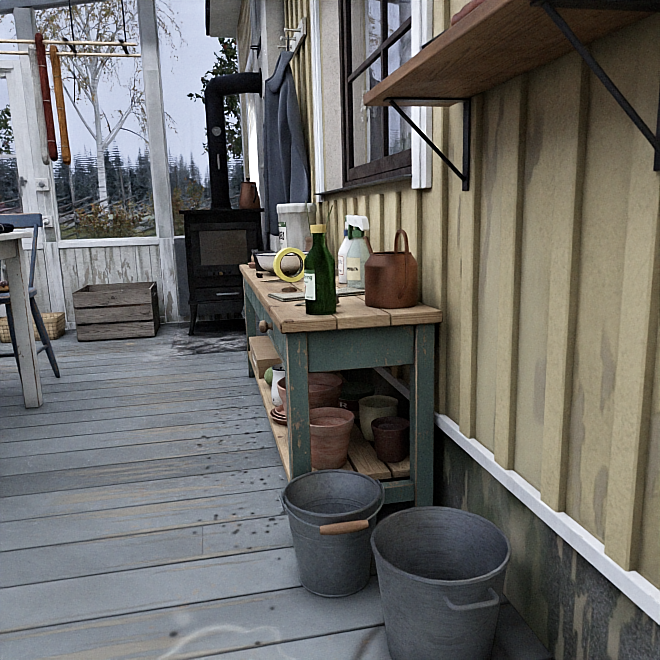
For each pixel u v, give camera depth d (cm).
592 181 78.0
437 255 128.3
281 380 158.5
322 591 112.3
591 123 77.4
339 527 105.0
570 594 89.6
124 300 357.0
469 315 114.4
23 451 189.0
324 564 110.1
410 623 88.9
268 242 380.1
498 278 105.2
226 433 199.4
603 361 78.3
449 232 125.0
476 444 116.1
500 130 100.9
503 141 100.1
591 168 78.0
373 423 145.0
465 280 115.1
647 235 66.8
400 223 155.5
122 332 360.3
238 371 278.9
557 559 92.5
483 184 108.3
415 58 84.1
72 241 393.2
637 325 69.3
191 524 140.8
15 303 224.2
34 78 344.0
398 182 155.4
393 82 94.3
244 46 583.8
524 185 94.4
